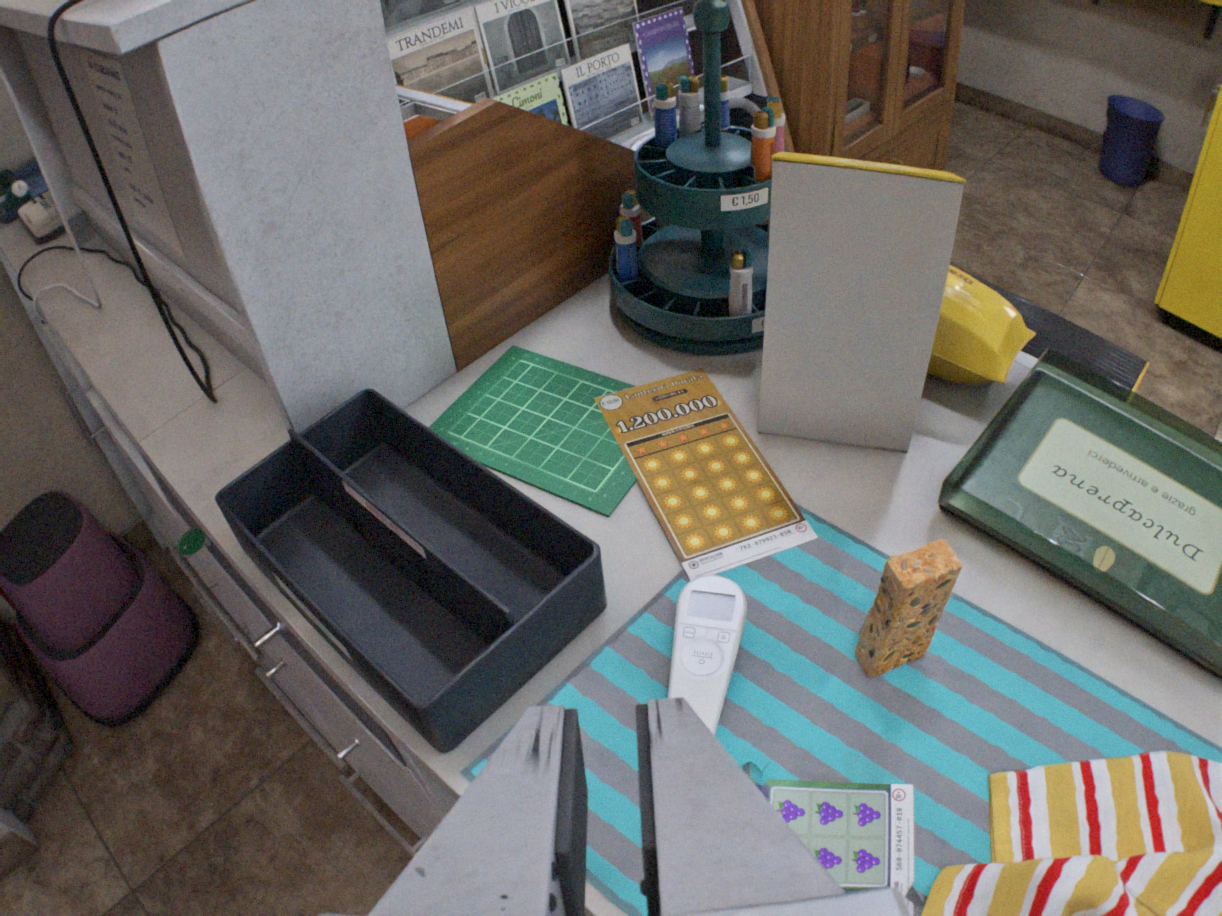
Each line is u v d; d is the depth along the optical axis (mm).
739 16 1876
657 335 741
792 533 590
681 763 113
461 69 1461
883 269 532
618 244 731
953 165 3160
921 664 508
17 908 1281
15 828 1330
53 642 1449
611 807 457
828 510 605
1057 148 3315
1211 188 1997
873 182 491
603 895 421
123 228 545
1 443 1509
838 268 541
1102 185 3068
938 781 451
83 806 1450
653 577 573
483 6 1451
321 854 1404
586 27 1634
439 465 618
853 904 79
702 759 114
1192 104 2832
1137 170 3003
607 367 732
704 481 627
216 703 1639
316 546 602
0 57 829
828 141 2036
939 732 474
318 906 1329
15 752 1372
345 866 1388
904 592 440
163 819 1440
